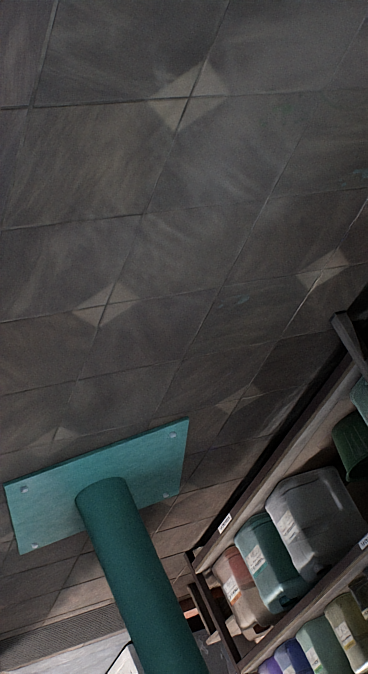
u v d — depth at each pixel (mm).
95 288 2067
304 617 3200
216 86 1708
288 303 2483
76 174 1746
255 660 3494
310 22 1674
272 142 1906
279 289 2404
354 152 2051
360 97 1905
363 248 2410
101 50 1531
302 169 2024
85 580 3611
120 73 1588
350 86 1864
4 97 1528
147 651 2652
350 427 3015
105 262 2004
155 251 2047
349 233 2321
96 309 2136
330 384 2847
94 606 3925
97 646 4446
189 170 1870
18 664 4133
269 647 3395
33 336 2120
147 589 2714
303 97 1833
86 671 4740
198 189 1932
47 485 2749
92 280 2038
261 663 3566
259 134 1869
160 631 2657
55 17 1442
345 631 3108
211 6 1550
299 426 3018
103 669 4849
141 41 1550
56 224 1840
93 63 1547
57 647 4167
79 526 3105
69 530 3098
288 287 2414
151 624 2669
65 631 4022
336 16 1689
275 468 3174
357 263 2466
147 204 1907
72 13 1449
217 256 2163
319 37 1715
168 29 1553
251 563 3495
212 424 2914
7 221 1773
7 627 3685
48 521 2966
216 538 3595
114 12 1480
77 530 3126
